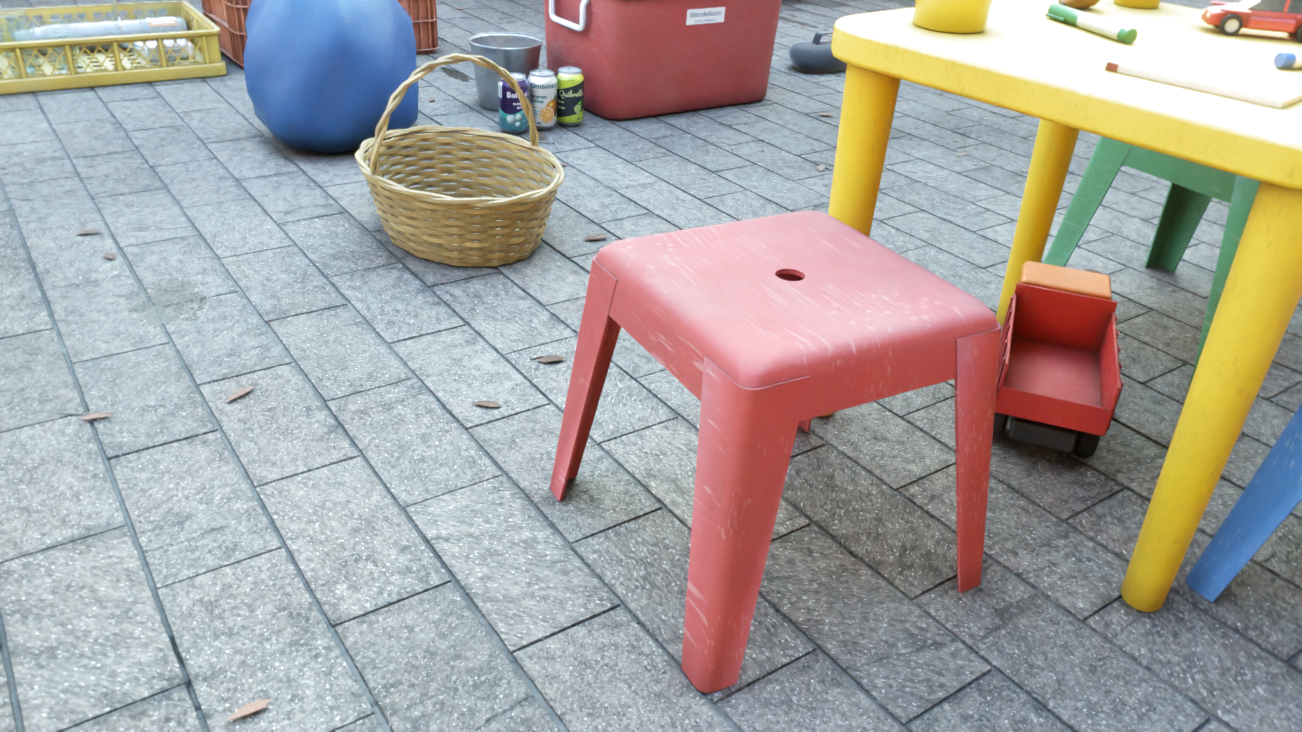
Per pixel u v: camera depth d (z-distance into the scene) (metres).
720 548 0.814
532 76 2.197
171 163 1.935
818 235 1.000
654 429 1.221
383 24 1.962
